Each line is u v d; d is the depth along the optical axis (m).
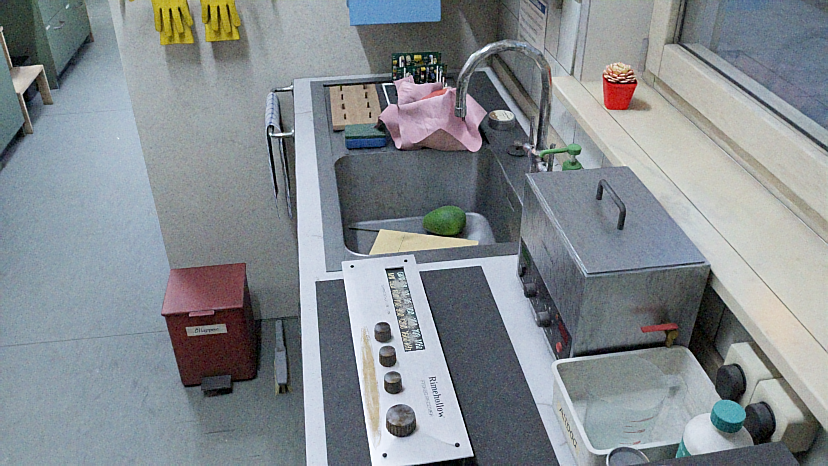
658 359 0.961
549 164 1.381
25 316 2.481
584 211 0.998
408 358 0.971
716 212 1.026
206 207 2.198
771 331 0.808
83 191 3.224
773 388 0.812
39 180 3.314
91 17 5.548
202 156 2.102
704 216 1.019
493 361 1.043
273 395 2.173
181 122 2.034
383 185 1.648
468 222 1.692
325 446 0.916
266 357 2.314
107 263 2.752
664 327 0.916
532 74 1.738
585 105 1.350
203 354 2.129
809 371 0.752
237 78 1.990
